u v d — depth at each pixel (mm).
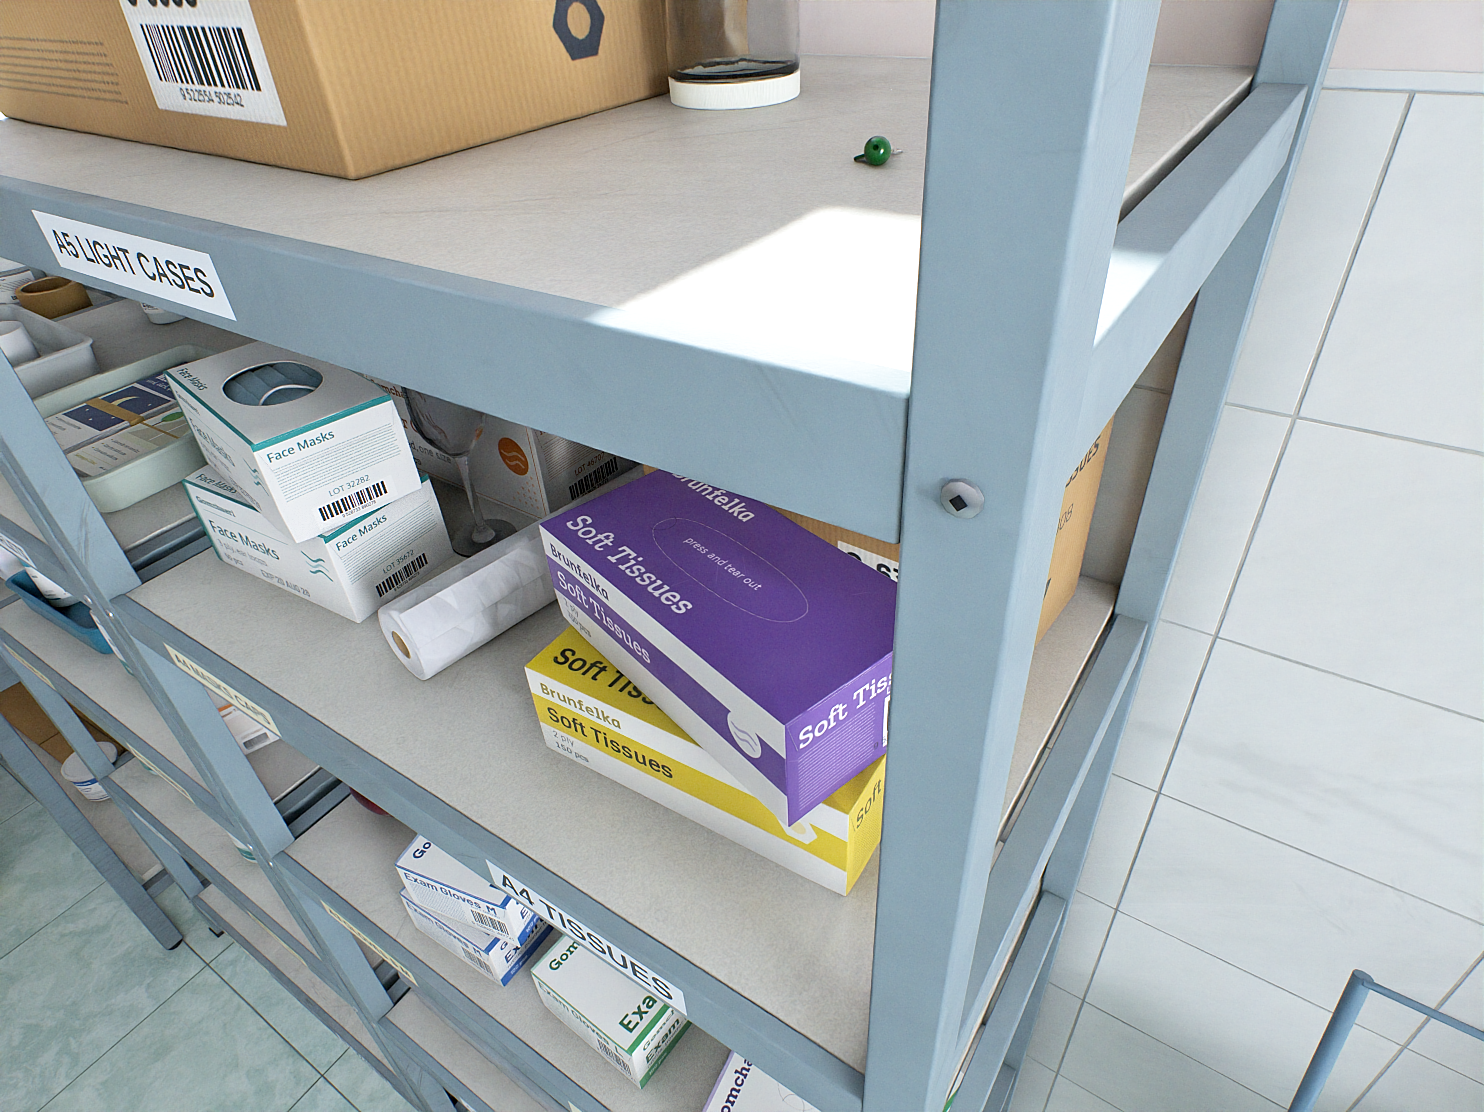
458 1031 1155
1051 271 156
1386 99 458
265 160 410
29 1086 1657
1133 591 650
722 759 467
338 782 1071
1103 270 174
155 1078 1656
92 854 1655
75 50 468
